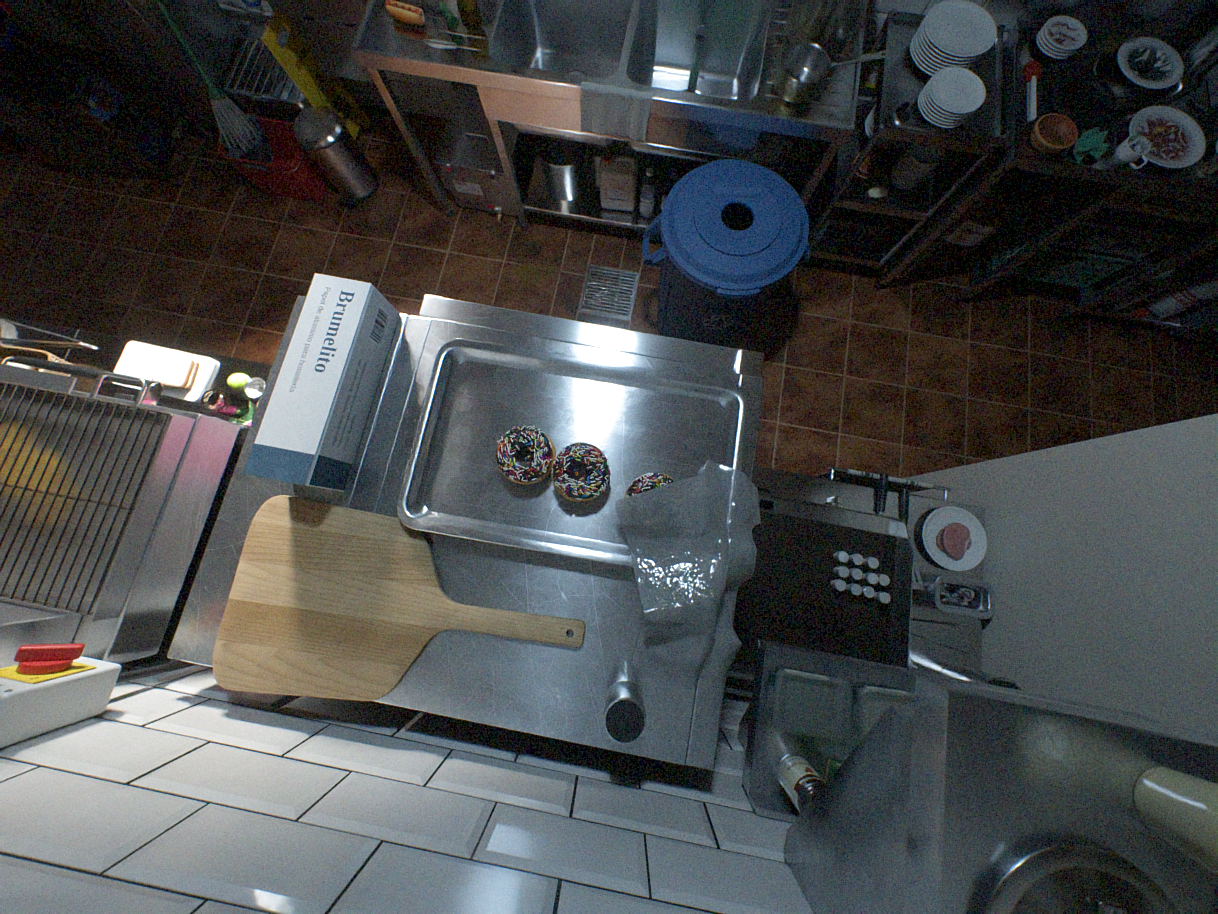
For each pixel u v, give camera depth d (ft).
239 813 1.522
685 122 5.421
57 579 2.229
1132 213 6.426
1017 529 4.045
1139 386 7.527
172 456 2.322
